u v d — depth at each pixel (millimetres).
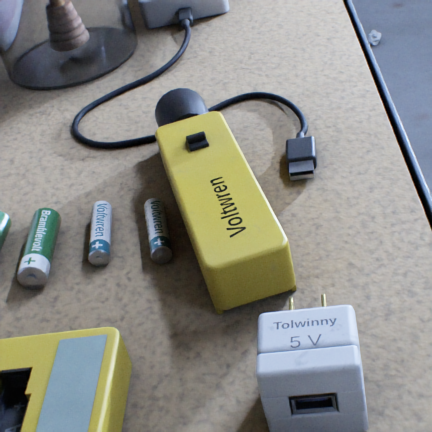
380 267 367
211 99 519
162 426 319
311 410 292
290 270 355
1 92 587
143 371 344
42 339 338
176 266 394
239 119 493
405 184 411
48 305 389
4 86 594
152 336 359
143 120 515
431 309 341
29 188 476
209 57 568
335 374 280
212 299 358
